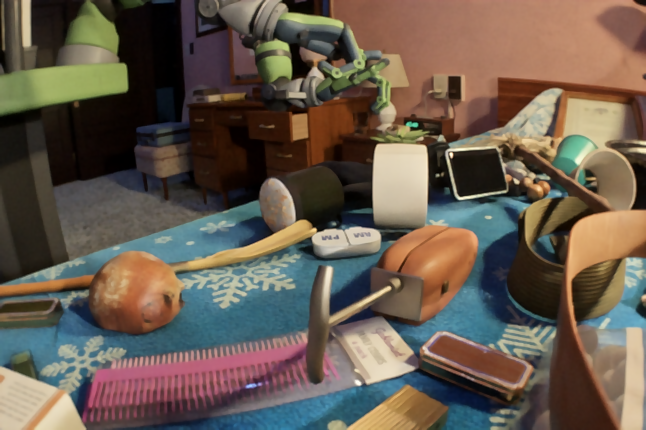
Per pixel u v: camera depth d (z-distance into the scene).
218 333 0.358
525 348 0.309
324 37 0.573
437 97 1.924
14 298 0.396
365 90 2.263
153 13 4.489
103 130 4.058
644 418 0.140
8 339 0.317
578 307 0.326
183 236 0.595
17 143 0.842
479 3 1.660
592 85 1.338
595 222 0.275
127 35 4.014
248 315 0.387
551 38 1.479
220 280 0.457
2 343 0.309
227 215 0.685
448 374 0.280
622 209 0.551
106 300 0.333
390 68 1.869
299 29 0.546
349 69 0.565
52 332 0.340
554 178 0.563
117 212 2.859
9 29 0.686
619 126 1.030
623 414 0.150
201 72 3.421
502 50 1.657
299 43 0.578
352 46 0.566
